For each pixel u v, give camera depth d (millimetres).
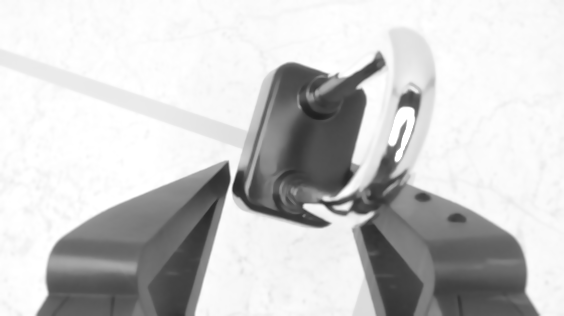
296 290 292
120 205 93
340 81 94
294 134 124
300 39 337
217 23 348
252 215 308
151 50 349
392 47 61
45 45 362
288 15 343
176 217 90
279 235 302
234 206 311
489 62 316
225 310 294
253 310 292
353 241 296
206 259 119
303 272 295
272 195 122
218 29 347
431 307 72
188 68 341
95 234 77
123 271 70
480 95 310
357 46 330
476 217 83
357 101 128
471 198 294
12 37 368
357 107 128
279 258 299
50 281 71
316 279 293
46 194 329
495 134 303
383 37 67
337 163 126
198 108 332
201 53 343
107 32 358
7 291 314
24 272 316
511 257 70
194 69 341
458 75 316
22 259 319
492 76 313
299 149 124
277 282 295
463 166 300
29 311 309
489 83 312
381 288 105
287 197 116
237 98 331
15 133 345
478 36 321
